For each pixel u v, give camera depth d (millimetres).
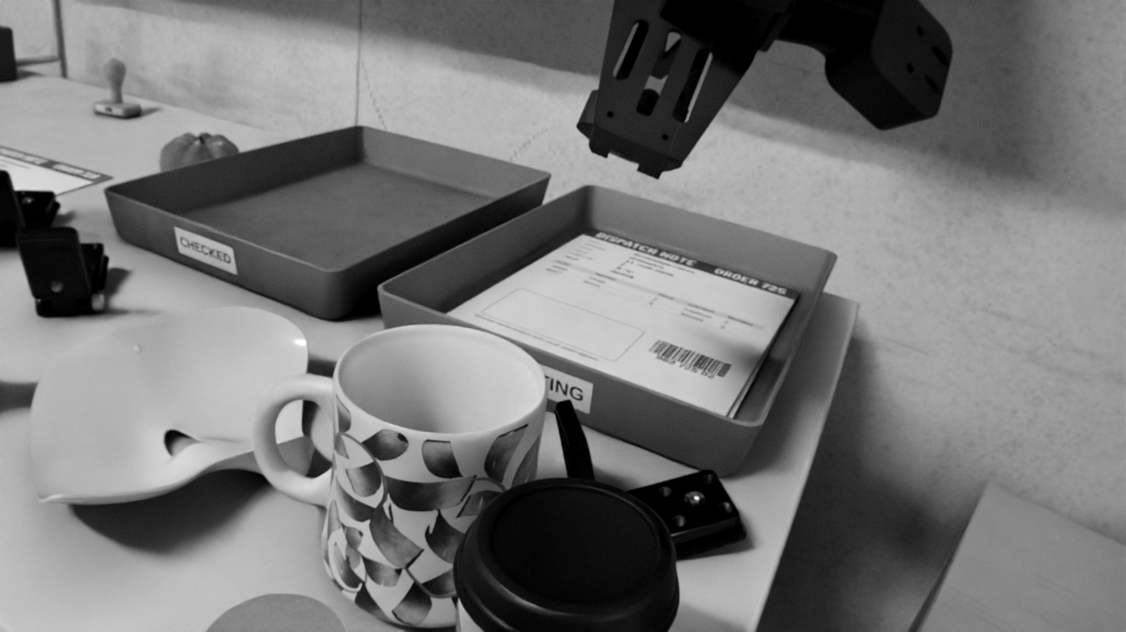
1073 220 625
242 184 718
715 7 298
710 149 761
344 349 495
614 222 756
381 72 910
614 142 313
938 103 297
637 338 547
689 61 315
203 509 345
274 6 949
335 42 925
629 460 427
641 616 191
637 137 307
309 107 982
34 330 461
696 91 746
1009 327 684
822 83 688
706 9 301
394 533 276
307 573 321
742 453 407
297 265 506
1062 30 577
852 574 859
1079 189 614
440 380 338
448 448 258
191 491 355
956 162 657
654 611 195
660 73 433
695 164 774
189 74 1065
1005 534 509
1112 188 600
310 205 722
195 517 340
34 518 320
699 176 776
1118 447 669
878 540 828
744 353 547
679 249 732
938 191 673
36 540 309
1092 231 620
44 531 315
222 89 1044
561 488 232
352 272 513
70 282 463
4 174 519
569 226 734
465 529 278
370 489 273
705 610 332
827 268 671
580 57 788
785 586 908
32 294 461
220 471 371
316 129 989
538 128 841
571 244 701
